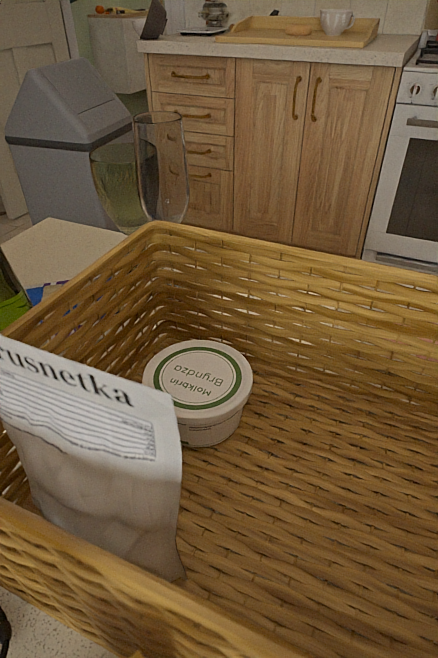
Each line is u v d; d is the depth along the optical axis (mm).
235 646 155
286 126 1672
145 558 266
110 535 253
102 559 168
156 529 248
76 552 171
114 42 3162
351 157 1645
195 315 457
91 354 375
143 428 201
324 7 1875
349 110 1551
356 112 1548
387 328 371
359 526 326
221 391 363
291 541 318
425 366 375
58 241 695
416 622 276
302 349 423
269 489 350
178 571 291
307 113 1613
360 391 424
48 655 267
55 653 268
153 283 438
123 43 3141
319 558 309
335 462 371
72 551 172
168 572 285
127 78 3283
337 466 367
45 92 1466
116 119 1672
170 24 2184
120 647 254
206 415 341
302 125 1645
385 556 309
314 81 1542
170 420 186
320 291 378
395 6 1774
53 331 324
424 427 397
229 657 167
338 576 298
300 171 1750
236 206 1963
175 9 2121
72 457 229
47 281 602
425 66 1406
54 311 318
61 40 2441
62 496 245
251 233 2012
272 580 298
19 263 641
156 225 404
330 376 428
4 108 2271
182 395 359
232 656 165
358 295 365
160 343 488
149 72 1776
